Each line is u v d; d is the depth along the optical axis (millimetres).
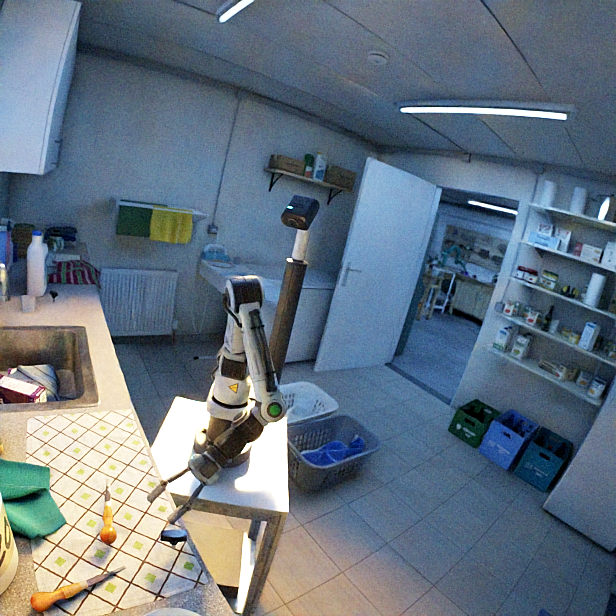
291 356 3367
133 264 2800
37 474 564
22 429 662
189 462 531
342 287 3181
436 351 4751
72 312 1324
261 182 3257
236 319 646
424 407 3126
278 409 602
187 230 2643
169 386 2548
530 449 2204
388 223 3208
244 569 1159
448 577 1375
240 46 1850
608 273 2134
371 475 2099
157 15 1494
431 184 3333
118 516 554
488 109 1756
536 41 1009
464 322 6872
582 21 771
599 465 1622
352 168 3844
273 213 3454
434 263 7898
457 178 3198
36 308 1256
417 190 3261
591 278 2053
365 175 2909
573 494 1719
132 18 1533
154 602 415
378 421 2754
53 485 560
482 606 1200
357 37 1472
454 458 2410
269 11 1365
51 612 330
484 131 2318
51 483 562
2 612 290
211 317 3436
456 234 7817
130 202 2405
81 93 2081
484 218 7286
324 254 4033
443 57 1431
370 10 1194
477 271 7438
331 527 1630
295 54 1850
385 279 3429
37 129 1139
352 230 3025
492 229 7141
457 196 6564
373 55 1570
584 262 2099
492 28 1048
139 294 2824
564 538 1630
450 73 1580
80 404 821
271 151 3199
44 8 950
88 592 388
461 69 1492
